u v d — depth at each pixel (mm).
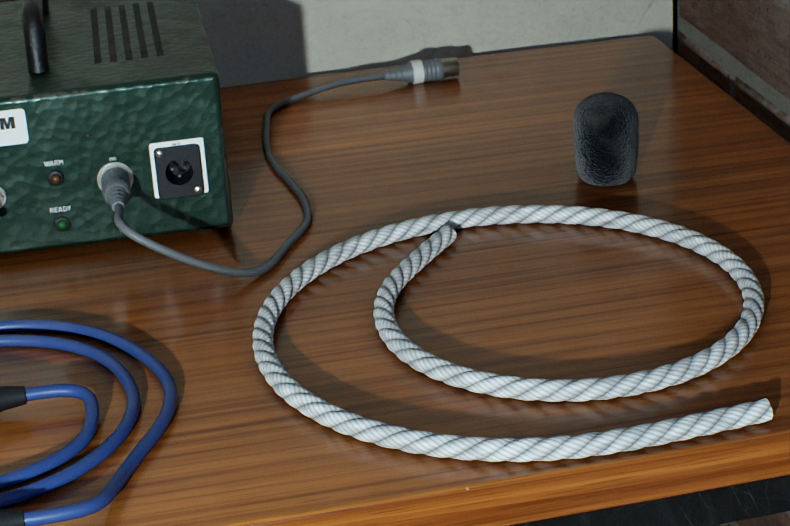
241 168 1097
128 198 952
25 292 943
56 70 984
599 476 750
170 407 804
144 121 963
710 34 1264
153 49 1009
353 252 956
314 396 796
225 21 1252
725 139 1097
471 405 802
